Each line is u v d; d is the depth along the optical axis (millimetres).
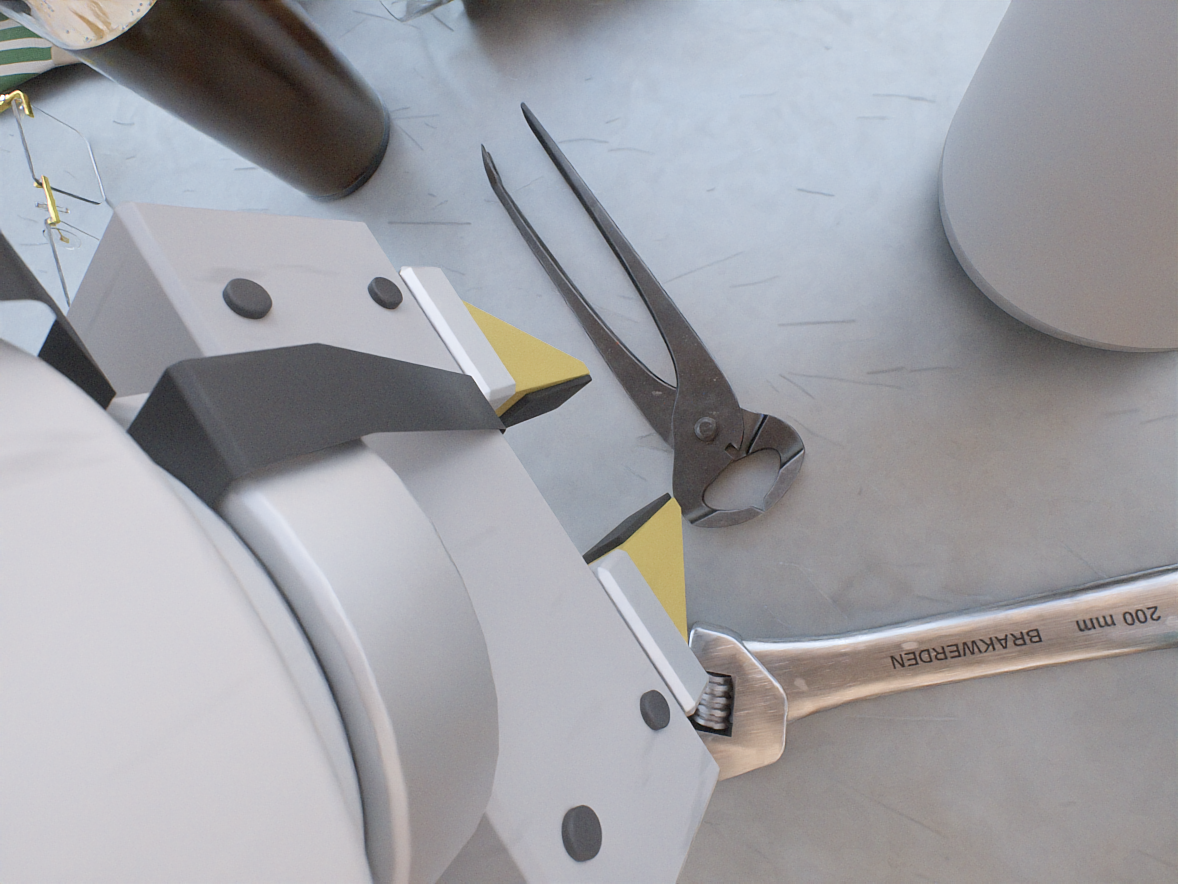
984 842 198
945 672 198
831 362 227
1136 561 196
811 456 225
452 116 282
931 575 211
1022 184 154
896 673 201
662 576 139
